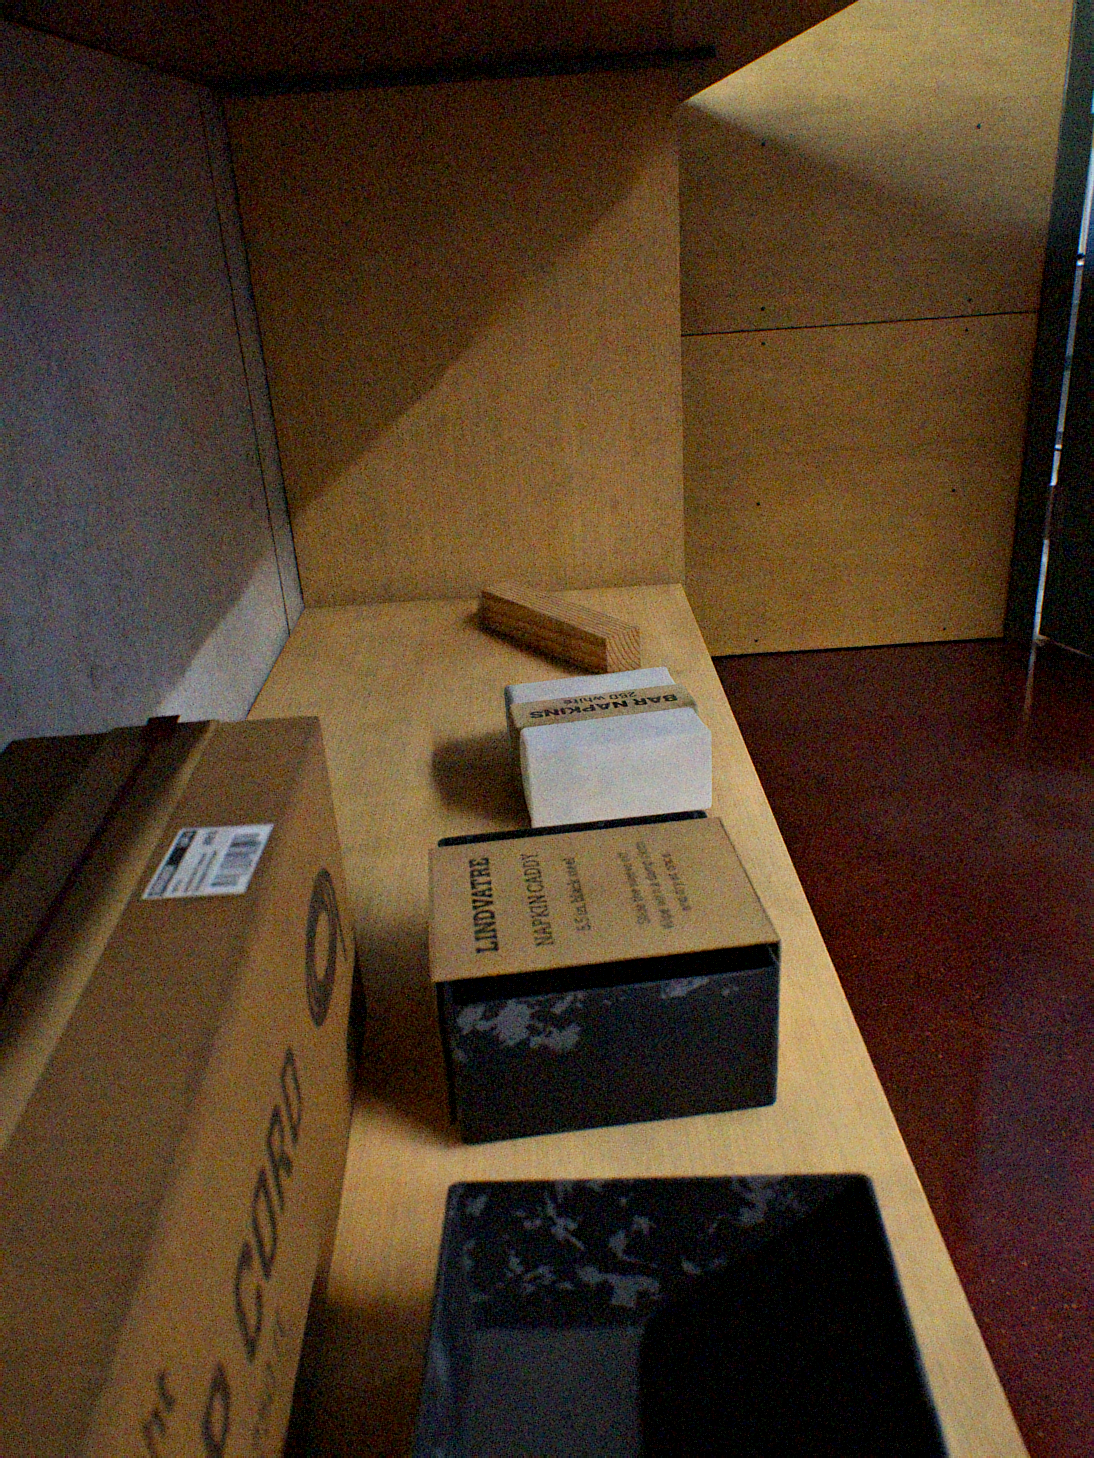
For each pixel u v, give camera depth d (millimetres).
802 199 2119
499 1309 416
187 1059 315
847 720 2172
